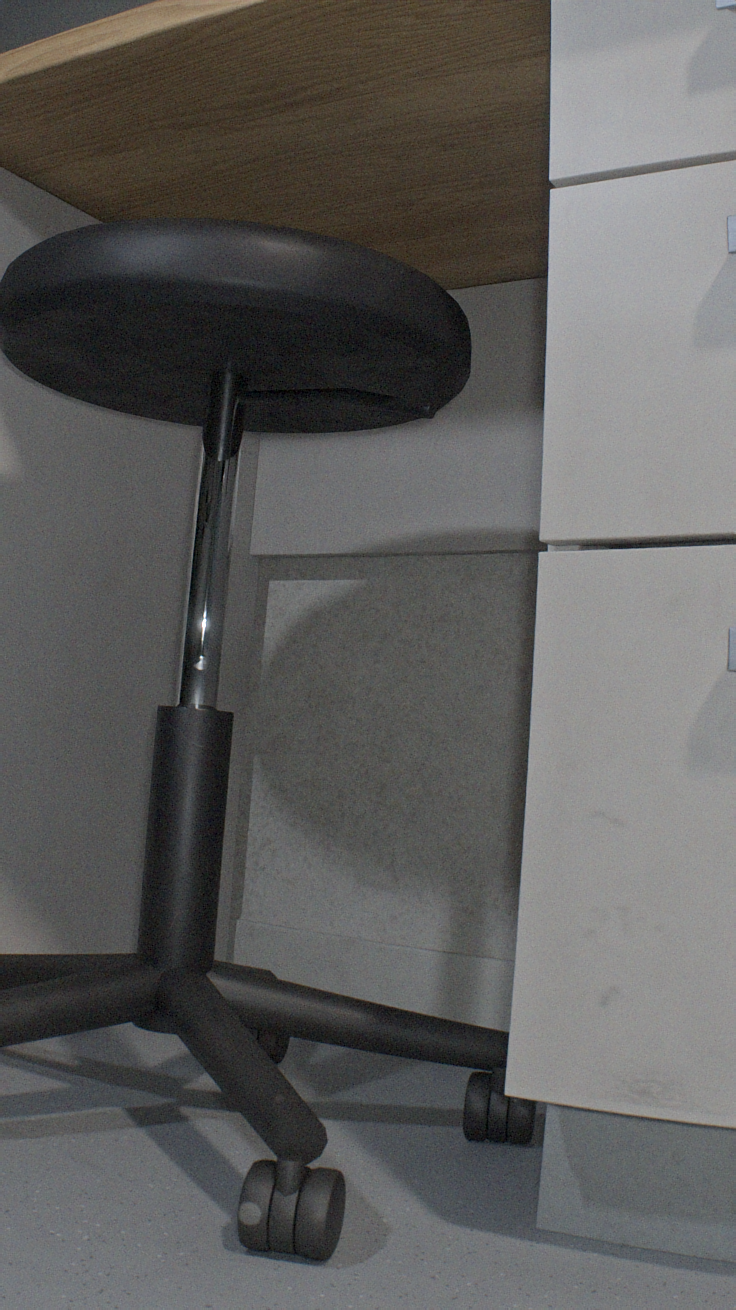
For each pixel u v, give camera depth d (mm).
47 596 1075
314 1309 484
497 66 865
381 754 1234
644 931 565
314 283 748
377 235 1169
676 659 597
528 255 1187
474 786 1174
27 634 1051
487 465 1208
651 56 698
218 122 976
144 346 835
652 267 663
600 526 638
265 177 1066
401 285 782
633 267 669
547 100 905
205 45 866
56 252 774
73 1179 626
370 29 832
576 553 641
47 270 775
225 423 867
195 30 848
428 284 806
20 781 1023
